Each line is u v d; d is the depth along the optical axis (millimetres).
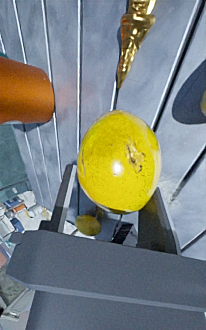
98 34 134
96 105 173
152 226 88
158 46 114
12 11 175
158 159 64
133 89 140
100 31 132
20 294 3180
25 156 369
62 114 215
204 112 99
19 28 183
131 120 57
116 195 71
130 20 103
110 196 73
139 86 136
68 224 1940
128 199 73
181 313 51
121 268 50
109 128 58
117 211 88
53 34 160
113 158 59
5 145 1409
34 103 184
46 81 187
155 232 84
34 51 186
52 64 180
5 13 183
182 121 130
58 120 227
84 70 160
